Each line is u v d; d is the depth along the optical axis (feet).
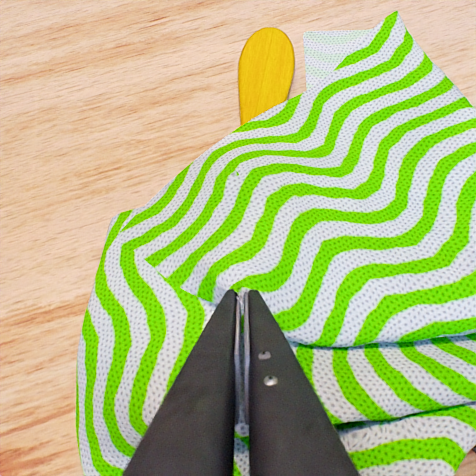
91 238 0.689
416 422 0.470
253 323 0.355
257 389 0.256
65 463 0.548
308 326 0.481
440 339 0.527
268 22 0.878
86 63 0.866
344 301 0.506
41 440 0.563
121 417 0.490
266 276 0.473
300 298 0.490
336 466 0.187
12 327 0.634
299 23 0.869
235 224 0.535
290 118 0.720
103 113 0.804
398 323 0.499
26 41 0.909
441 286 0.509
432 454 0.439
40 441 0.562
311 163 0.640
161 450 0.197
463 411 0.469
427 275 0.524
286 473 0.183
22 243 0.695
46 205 0.723
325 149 0.681
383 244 0.563
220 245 0.511
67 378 0.595
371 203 0.609
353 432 0.474
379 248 0.559
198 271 0.511
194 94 0.807
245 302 0.412
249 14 0.893
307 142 0.687
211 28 0.883
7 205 0.729
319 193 0.596
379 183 0.638
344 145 0.693
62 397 0.584
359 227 0.576
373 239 0.567
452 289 0.503
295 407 0.232
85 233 0.694
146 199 0.713
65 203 0.722
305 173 0.616
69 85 0.842
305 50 0.829
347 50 0.821
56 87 0.843
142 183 0.728
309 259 0.520
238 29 0.875
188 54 0.855
